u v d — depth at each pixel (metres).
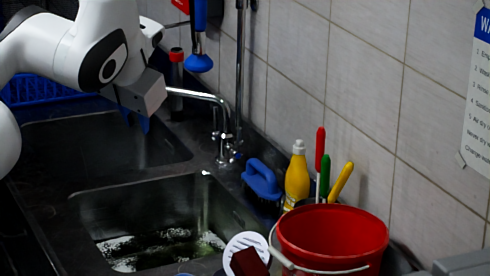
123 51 1.582
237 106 2.742
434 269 0.553
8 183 2.628
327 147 2.409
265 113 2.693
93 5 1.545
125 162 3.176
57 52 1.541
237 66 2.699
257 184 2.586
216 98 2.726
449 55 1.922
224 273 2.253
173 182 2.711
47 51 1.547
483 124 1.856
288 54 2.522
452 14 1.896
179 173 2.715
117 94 1.729
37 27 1.561
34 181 2.651
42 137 3.031
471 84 1.873
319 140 2.244
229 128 2.753
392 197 2.179
